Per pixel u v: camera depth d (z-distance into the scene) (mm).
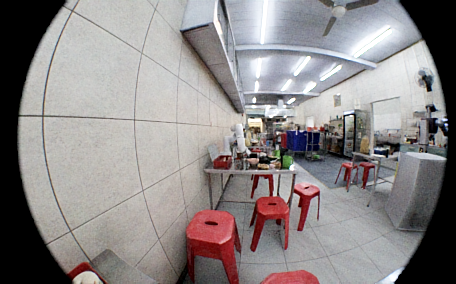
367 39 1186
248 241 905
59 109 107
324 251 611
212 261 681
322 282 356
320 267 479
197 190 924
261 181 2342
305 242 775
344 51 1890
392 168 1620
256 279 511
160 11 361
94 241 141
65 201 104
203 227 552
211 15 525
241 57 3006
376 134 3566
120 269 123
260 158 1196
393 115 2549
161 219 465
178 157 686
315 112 6245
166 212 514
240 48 2439
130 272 128
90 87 184
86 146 187
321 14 1146
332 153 4346
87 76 167
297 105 8696
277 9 1295
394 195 593
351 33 1267
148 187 425
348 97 3364
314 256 598
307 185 1158
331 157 3715
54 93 88
